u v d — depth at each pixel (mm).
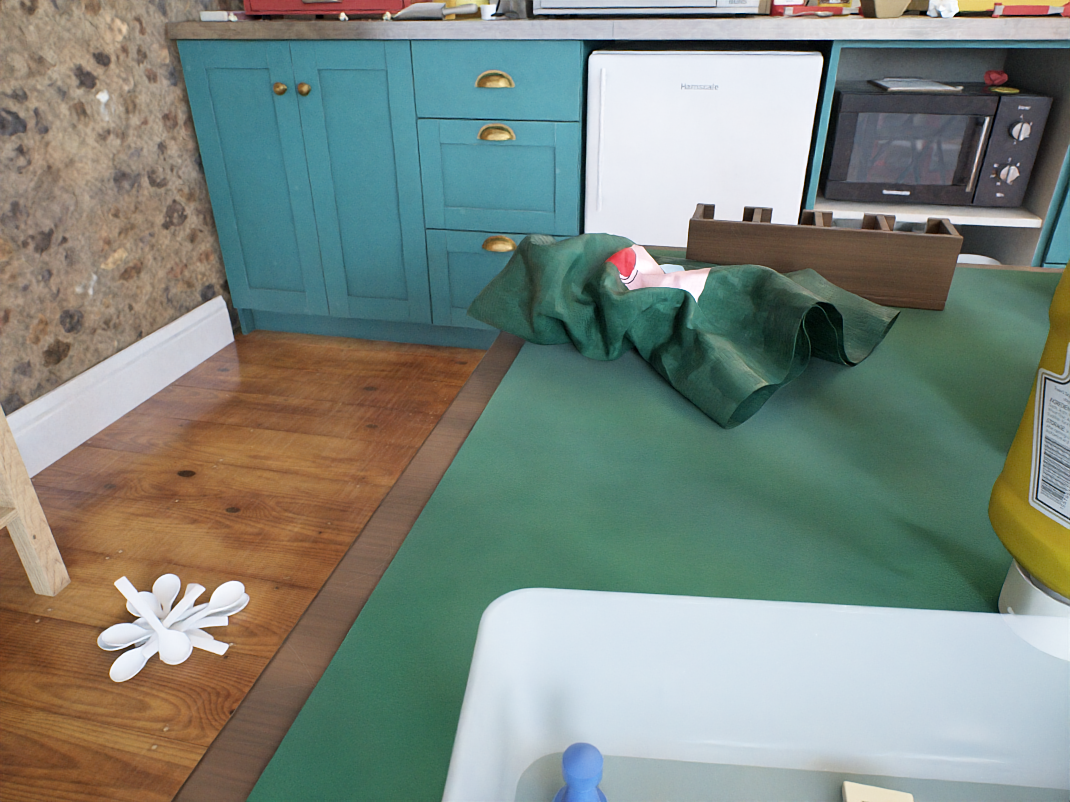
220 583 1386
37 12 1648
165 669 1207
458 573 312
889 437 406
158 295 2103
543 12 1895
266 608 1328
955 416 426
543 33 1774
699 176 1879
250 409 1987
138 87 1956
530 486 368
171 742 1086
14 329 1669
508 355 510
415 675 264
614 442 404
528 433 413
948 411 432
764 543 327
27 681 1187
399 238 2142
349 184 2100
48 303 1751
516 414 432
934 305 570
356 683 261
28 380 1719
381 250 2173
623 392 456
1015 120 1735
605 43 2148
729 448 398
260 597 1353
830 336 449
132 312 2014
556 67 1825
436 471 384
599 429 416
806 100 1745
